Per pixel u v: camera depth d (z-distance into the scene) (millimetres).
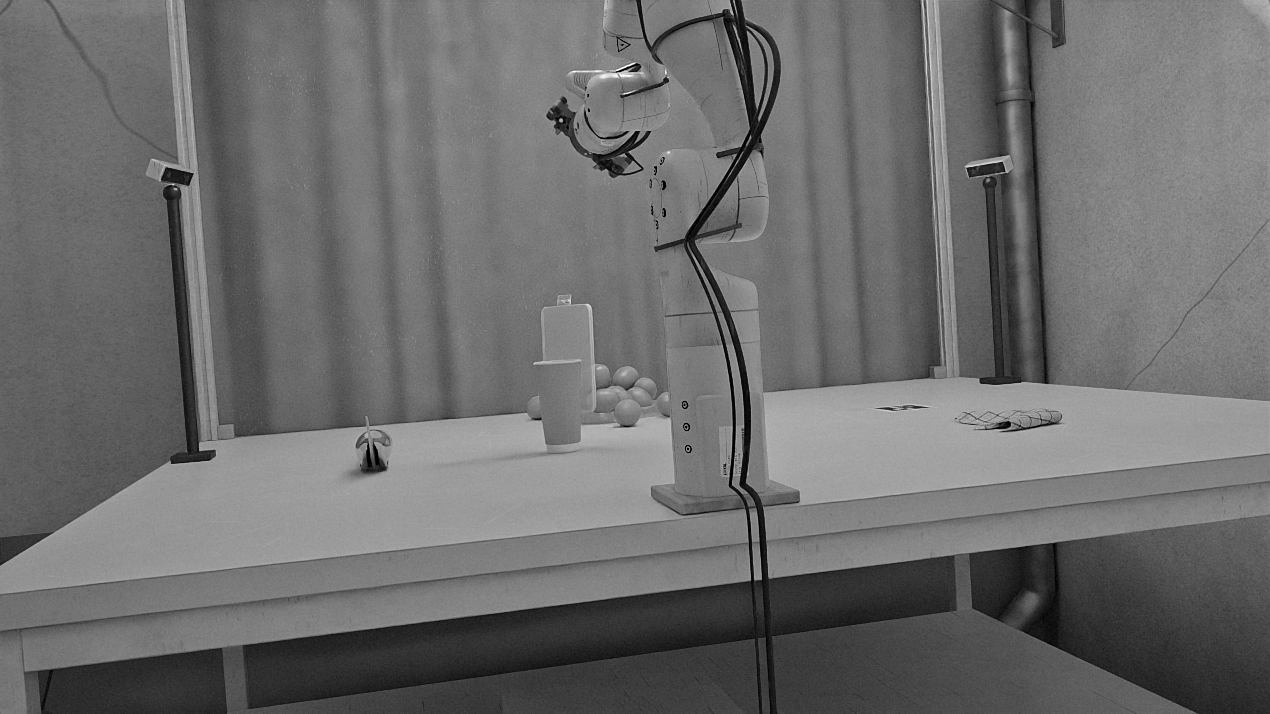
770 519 1014
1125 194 2435
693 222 1021
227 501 1288
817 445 1443
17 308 2344
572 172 2294
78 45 2357
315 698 2493
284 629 926
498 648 2579
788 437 1551
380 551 936
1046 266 2752
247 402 2161
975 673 2037
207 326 2090
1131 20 2373
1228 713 2238
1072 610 2750
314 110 2169
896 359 2468
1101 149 2505
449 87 2233
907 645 2227
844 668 2113
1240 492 1145
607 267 2316
